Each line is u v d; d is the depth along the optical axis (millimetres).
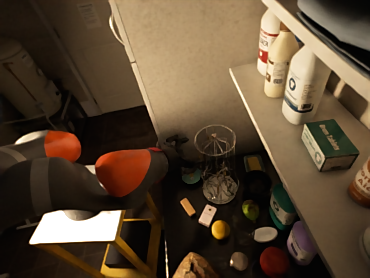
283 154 576
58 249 1216
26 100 2328
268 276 867
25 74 2216
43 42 2448
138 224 1699
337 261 420
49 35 2406
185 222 1046
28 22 2322
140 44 790
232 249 943
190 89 939
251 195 1021
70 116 3125
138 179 612
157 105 977
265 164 1176
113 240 1036
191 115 1038
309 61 510
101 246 1975
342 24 270
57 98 2520
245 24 784
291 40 598
